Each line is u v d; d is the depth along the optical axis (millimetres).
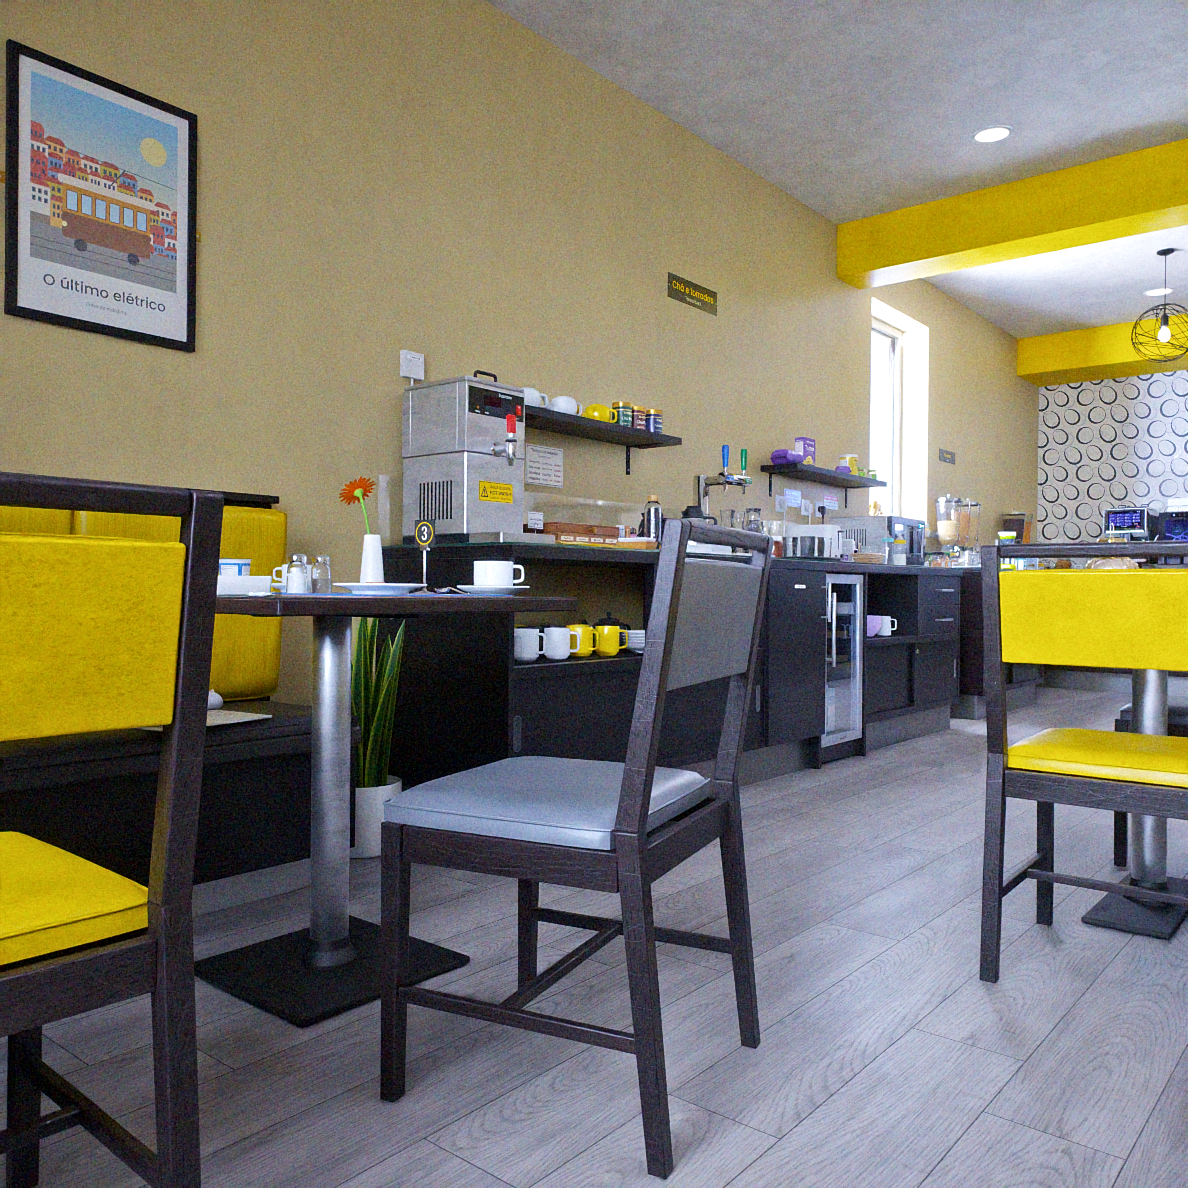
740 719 1685
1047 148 4724
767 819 3360
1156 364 7831
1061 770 1970
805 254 5426
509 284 3675
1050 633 1915
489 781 1579
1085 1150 1392
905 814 3457
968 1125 1451
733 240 4861
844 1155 1370
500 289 3640
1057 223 4966
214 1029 1741
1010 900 2507
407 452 3233
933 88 4168
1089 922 2322
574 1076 1582
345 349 3119
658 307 4391
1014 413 8213
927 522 6801
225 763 2298
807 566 4185
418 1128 1428
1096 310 7414
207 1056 1642
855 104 4306
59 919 974
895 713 4929
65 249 2467
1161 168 4681
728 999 1883
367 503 3189
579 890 2552
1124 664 1845
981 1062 1645
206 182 2762
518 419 3232
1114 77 4077
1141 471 8218
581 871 1363
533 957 1873
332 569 3089
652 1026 1312
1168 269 6474
